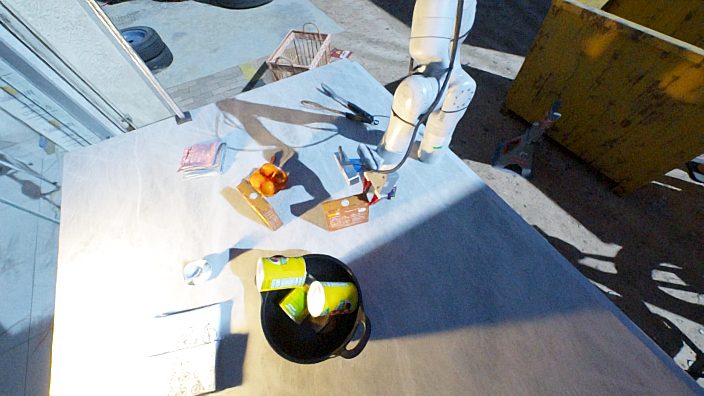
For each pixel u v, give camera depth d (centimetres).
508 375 57.6
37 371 135.3
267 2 369.4
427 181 86.8
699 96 125.5
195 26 339.9
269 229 78.2
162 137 100.5
